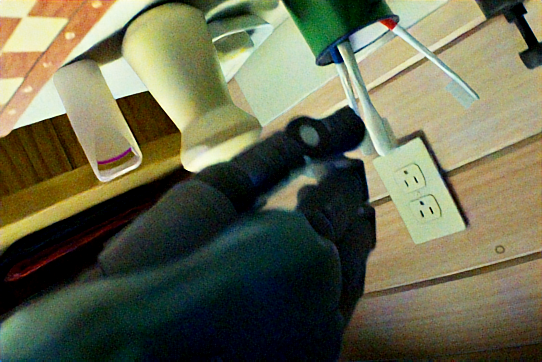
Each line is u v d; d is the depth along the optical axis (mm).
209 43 312
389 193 477
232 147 297
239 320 97
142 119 609
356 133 151
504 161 381
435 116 414
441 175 428
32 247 520
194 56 298
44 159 495
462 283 458
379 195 494
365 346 598
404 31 333
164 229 104
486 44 354
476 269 446
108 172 306
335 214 127
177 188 119
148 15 290
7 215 414
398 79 427
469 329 470
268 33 419
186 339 89
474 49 363
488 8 247
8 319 84
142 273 96
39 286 967
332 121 149
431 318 503
